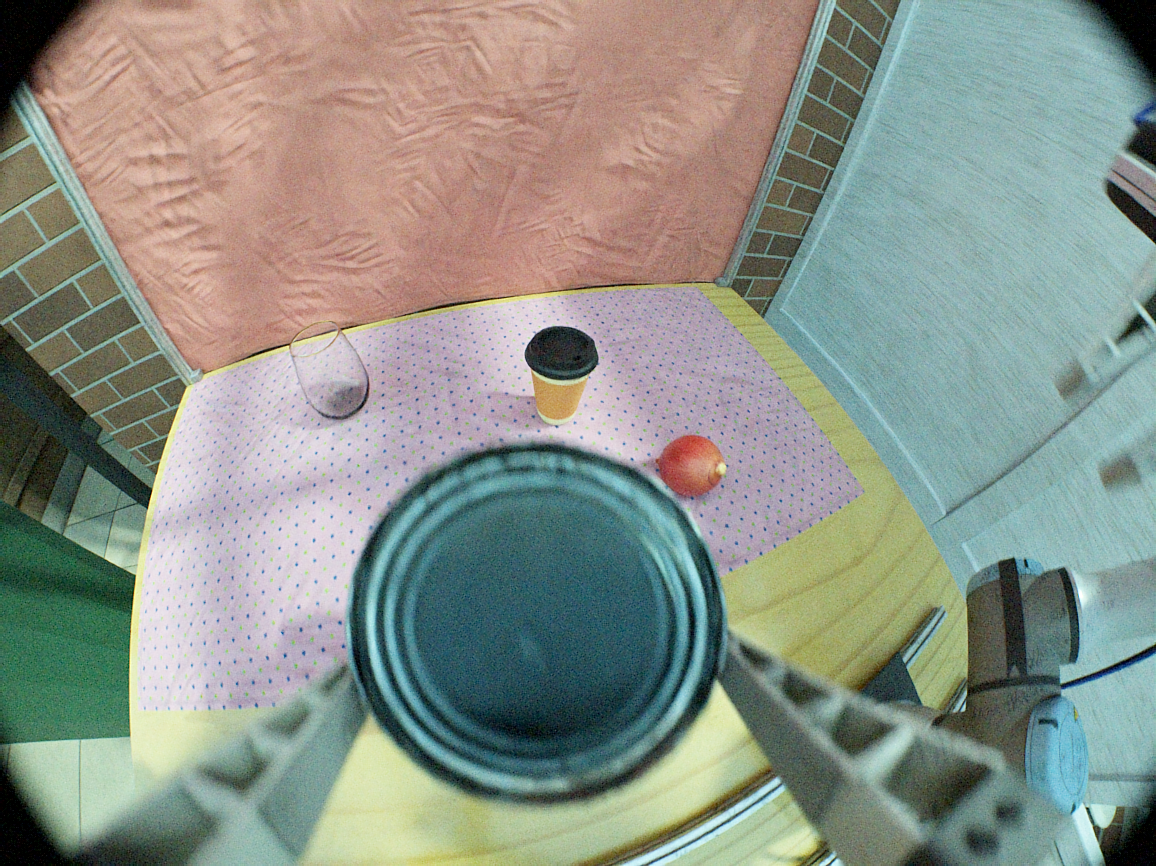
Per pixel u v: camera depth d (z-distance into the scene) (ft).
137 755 0.370
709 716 0.913
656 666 0.231
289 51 0.583
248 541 0.991
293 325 1.545
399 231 1.459
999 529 1.614
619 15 0.914
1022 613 0.478
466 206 1.505
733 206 1.988
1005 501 1.538
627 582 0.256
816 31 0.957
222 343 1.363
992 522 1.645
